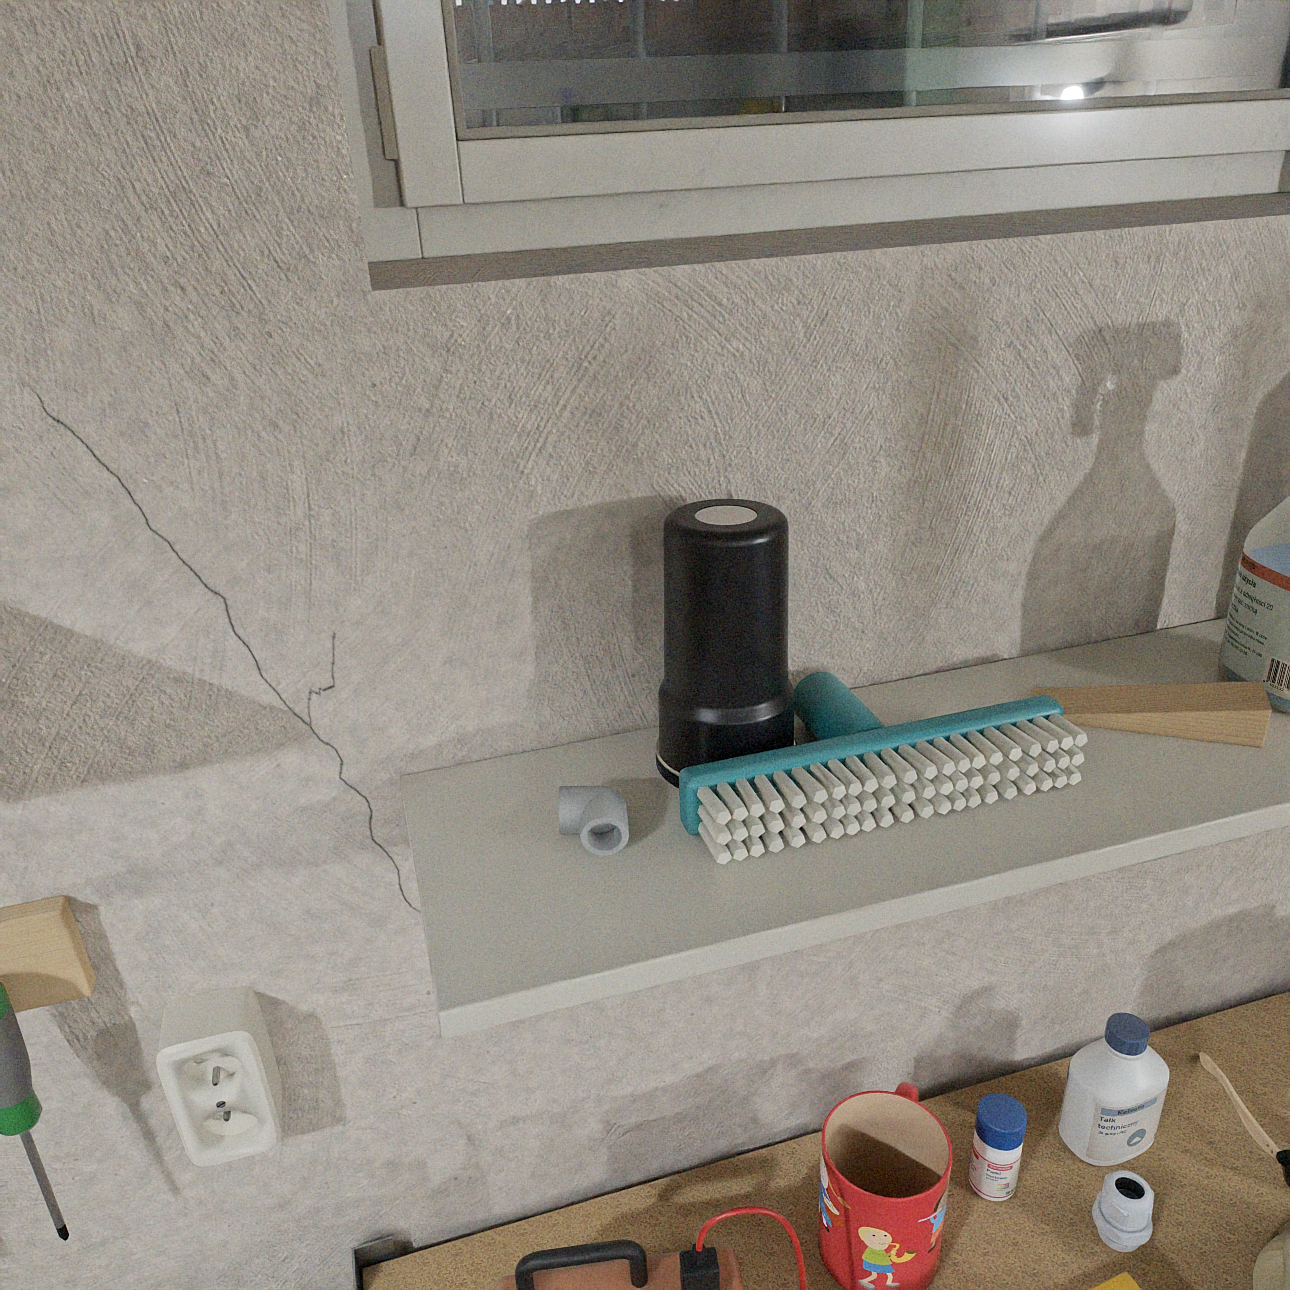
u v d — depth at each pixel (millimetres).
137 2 491
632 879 593
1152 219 725
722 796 602
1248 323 745
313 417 590
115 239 528
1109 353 722
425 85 635
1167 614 838
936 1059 989
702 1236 695
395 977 768
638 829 634
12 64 487
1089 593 806
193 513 593
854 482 707
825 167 724
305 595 631
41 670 605
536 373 616
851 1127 851
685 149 693
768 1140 967
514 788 678
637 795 666
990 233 691
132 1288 820
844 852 607
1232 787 647
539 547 661
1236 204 791
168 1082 694
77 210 518
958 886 578
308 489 606
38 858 651
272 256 551
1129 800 640
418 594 651
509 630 679
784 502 698
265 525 607
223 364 566
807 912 563
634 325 620
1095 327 710
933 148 740
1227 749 684
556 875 599
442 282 590
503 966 537
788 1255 854
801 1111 964
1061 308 697
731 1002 879
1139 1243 832
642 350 628
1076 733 639
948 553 753
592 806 610
